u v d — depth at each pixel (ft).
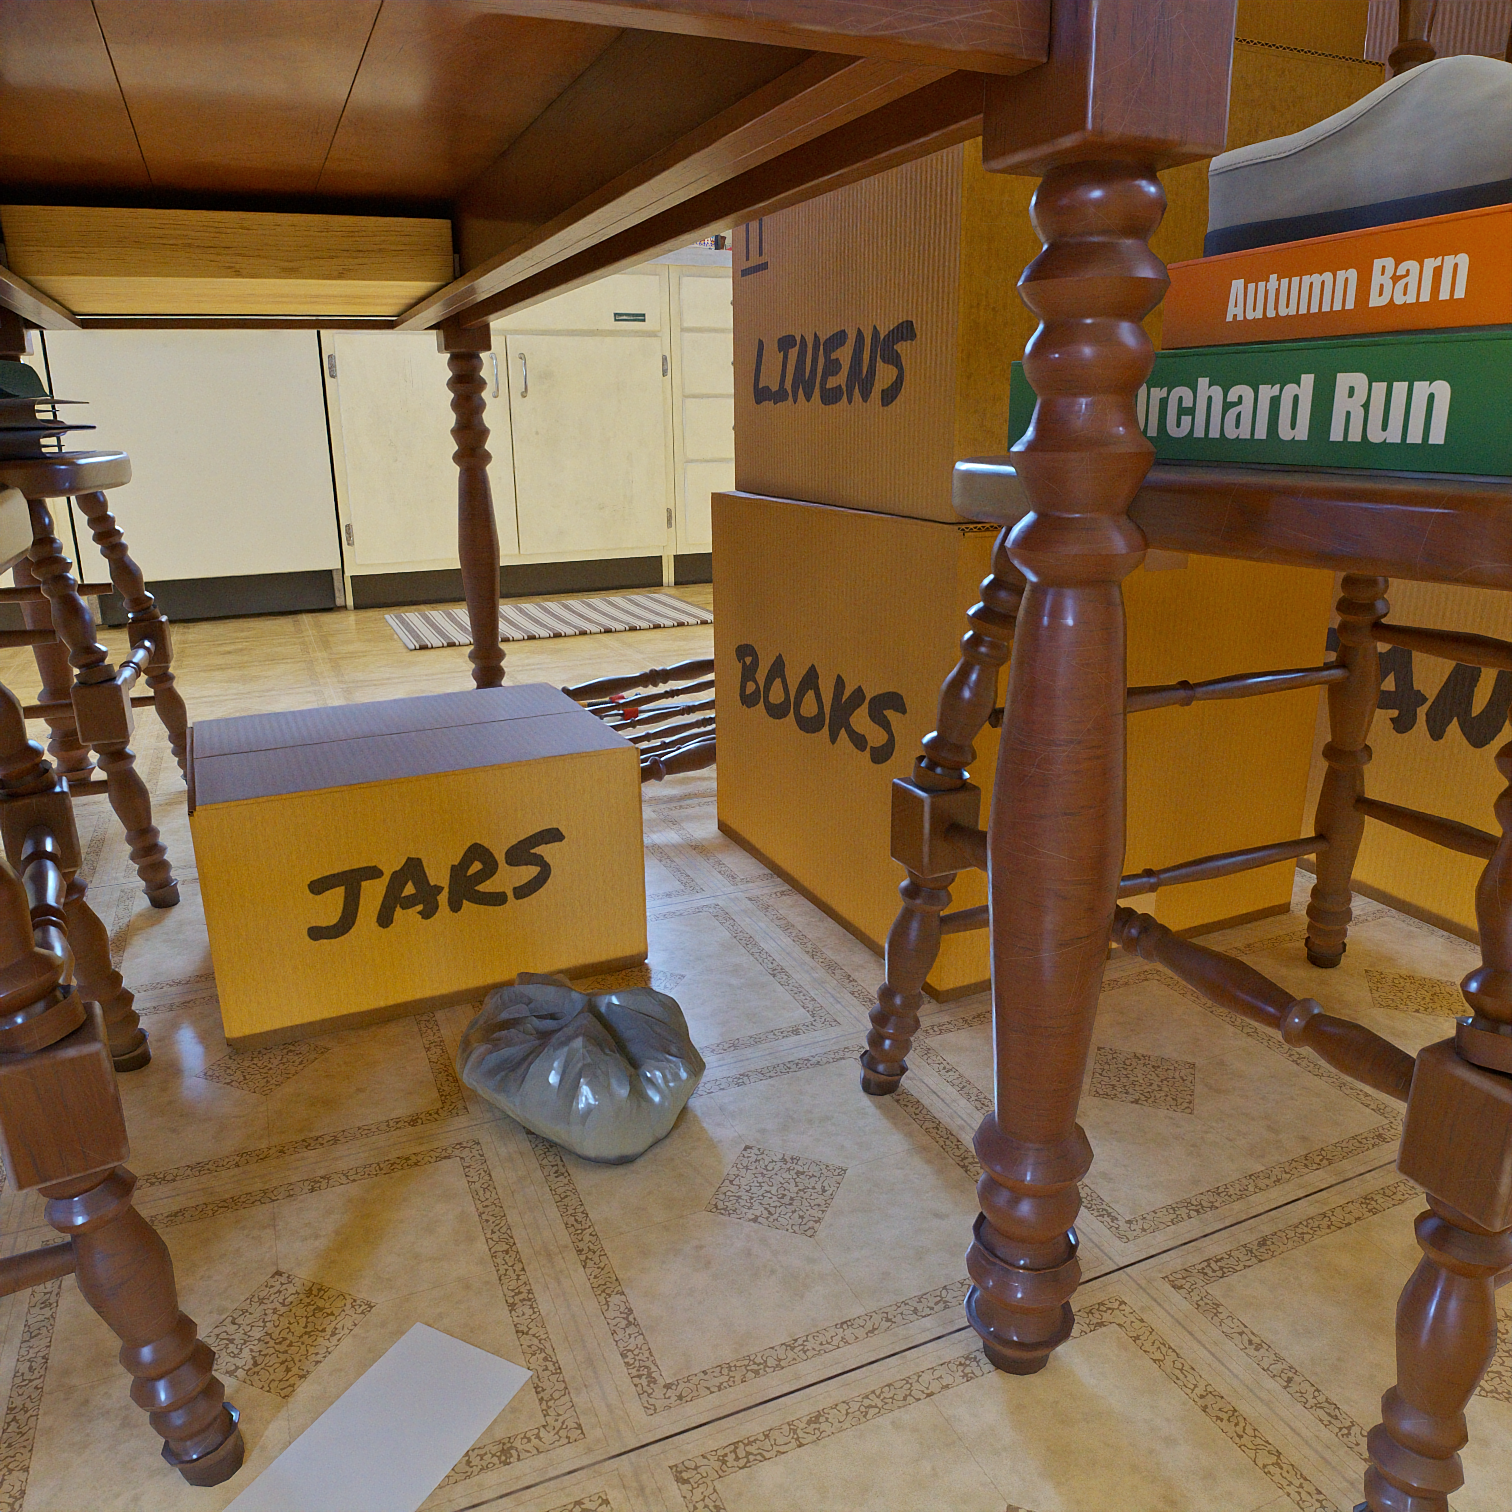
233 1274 2.188
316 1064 2.917
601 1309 2.101
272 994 2.967
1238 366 1.806
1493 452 1.455
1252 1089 2.757
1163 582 3.131
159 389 8.680
